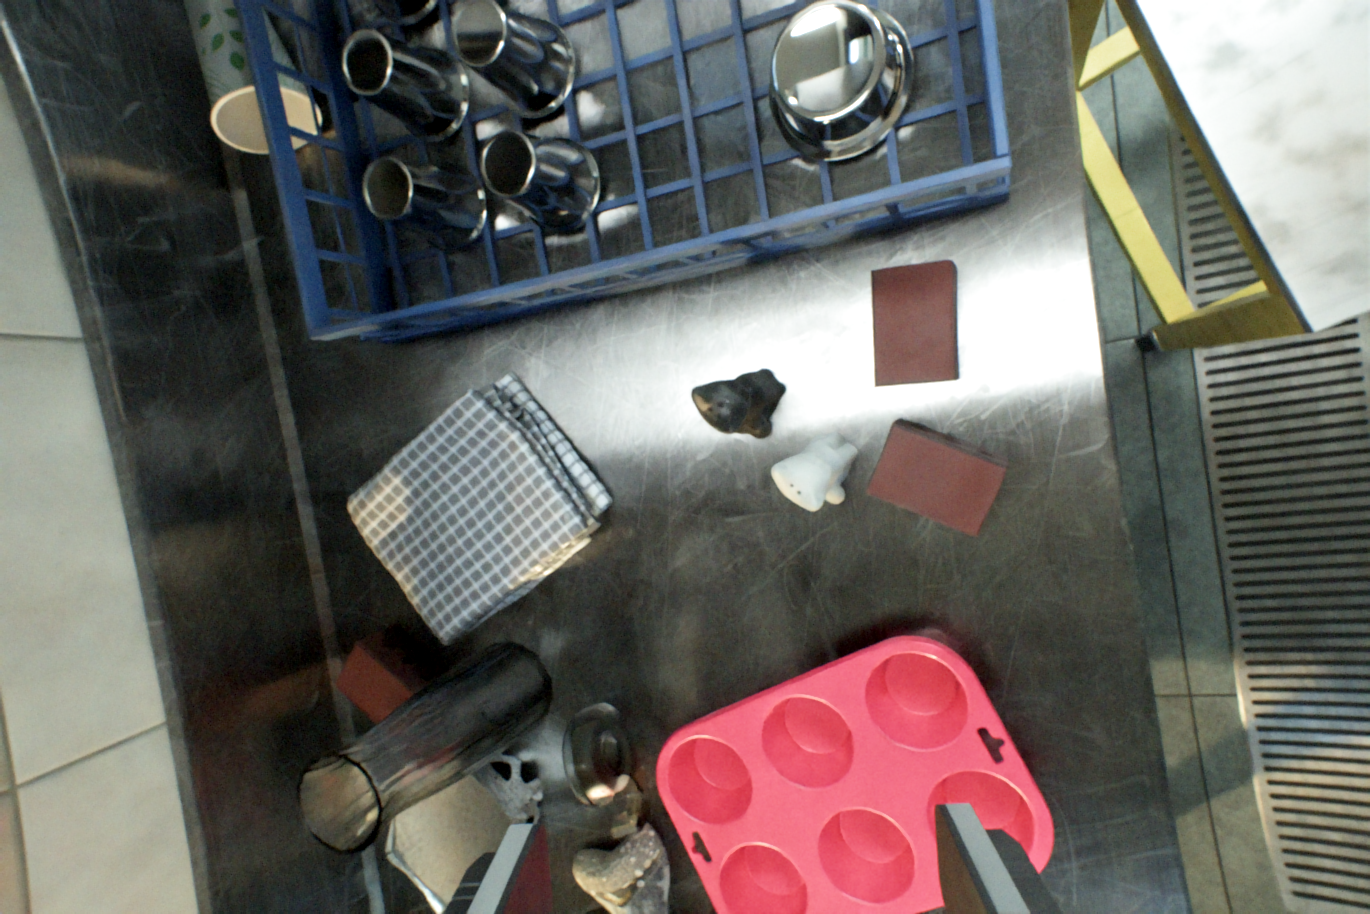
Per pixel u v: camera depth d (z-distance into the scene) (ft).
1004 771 1.818
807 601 2.062
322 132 2.399
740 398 1.723
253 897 2.283
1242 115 2.109
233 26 2.223
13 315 2.019
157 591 2.141
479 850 2.256
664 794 2.115
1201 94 2.131
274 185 2.479
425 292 2.346
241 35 2.219
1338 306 2.087
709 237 1.712
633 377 2.156
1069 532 1.838
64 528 2.044
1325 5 2.049
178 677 2.159
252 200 2.513
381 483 2.170
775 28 1.933
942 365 1.730
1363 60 2.036
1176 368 4.196
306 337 2.507
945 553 1.934
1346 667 4.109
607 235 2.135
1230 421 4.145
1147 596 4.358
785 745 2.079
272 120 2.073
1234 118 2.114
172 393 2.241
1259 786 4.288
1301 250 2.098
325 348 2.488
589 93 2.108
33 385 2.030
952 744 1.851
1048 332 1.807
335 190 2.408
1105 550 1.818
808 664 2.081
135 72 2.298
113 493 2.153
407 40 2.270
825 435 1.982
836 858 2.041
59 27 2.157
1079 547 1.835
